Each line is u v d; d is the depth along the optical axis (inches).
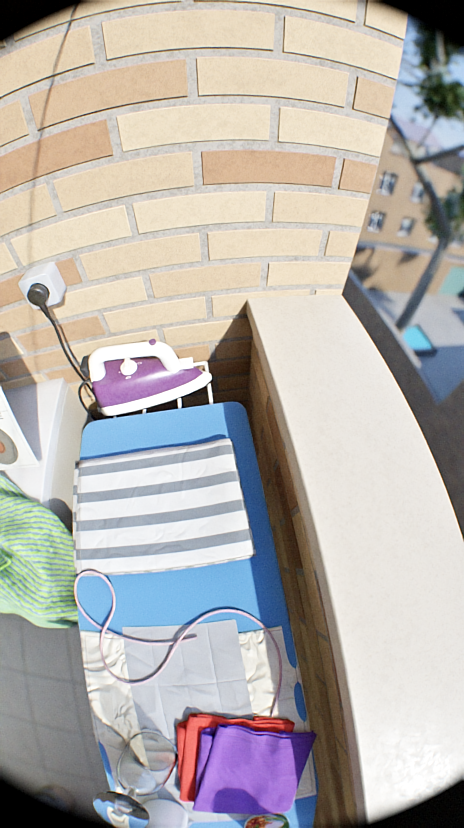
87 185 11.10
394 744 5.45
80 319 19.27
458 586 9.42
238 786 6.79
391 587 9.95
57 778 16.57
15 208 10.64
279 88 7.99
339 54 5.99
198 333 23.12
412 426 14.47
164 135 9.76
